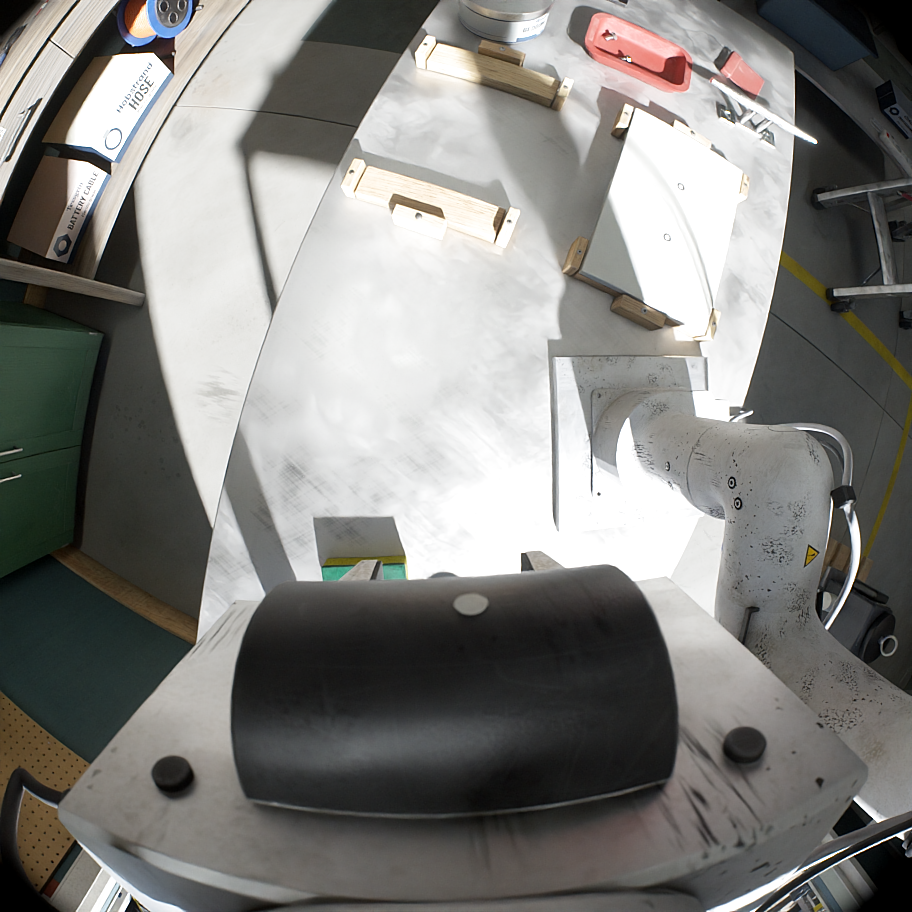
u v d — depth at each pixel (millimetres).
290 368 470
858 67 744
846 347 1199
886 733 99
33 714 587
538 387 478
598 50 379
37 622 852
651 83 404
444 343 469
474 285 460
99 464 1221
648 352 473
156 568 1282
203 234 1115
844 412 1239
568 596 52
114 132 736
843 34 549
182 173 1074
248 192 1099
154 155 1053
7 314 748
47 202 728
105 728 710
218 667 64
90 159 819
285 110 1053
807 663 177
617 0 374
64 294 1118
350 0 968
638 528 506
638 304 433
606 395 463
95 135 688
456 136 429
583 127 427
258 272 1143
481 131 428
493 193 442
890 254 861
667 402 395
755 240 450
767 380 1217
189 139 1052
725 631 65
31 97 362
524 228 450
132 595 1234
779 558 210
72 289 802
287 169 1092
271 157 1082
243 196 1101
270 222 1119
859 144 1041
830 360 1211
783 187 435
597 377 465
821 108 1021
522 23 359
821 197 1026
